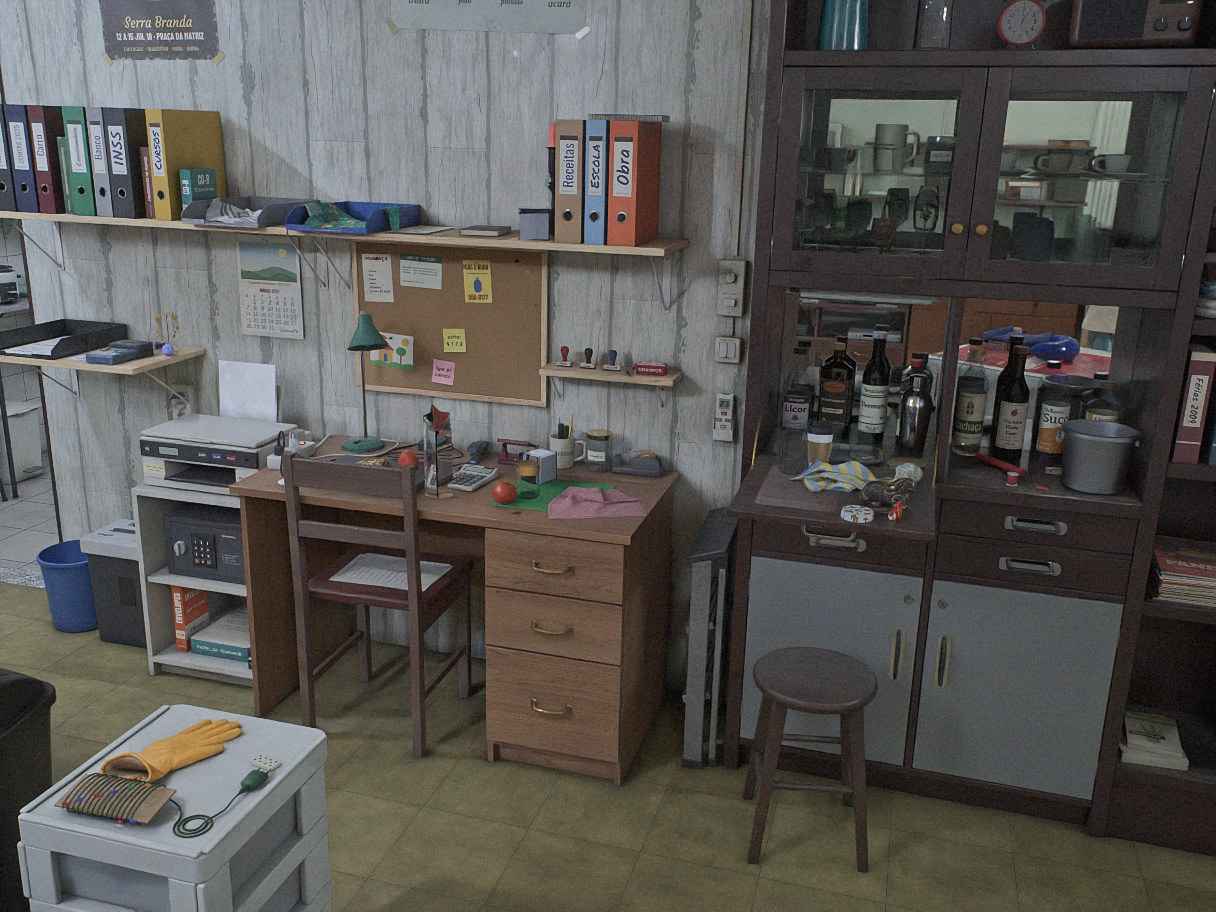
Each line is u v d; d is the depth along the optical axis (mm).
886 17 2820
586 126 2841
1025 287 2552
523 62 3138
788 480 2633
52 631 3847
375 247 3410
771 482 2615
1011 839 2833
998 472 2807
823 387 3042
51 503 5110
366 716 3337
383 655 3721
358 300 3474
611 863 2698
